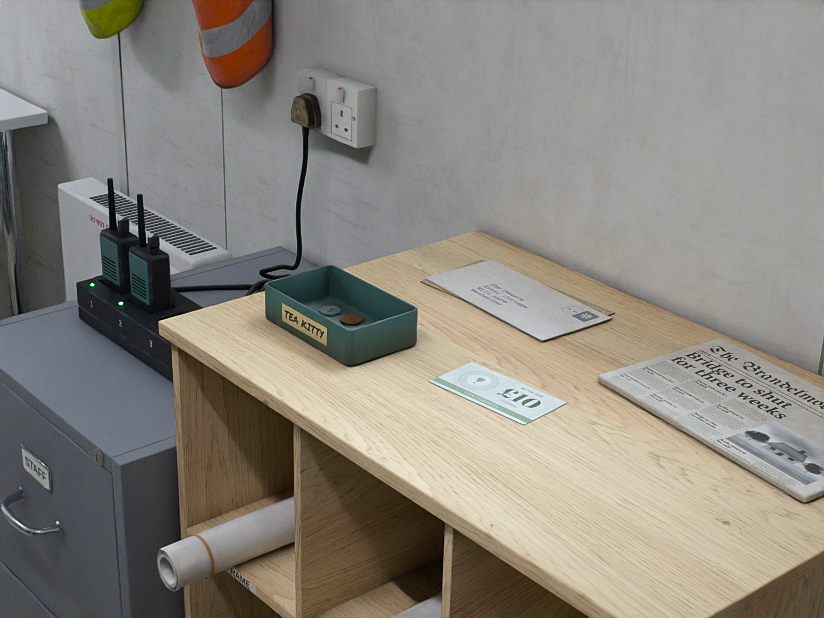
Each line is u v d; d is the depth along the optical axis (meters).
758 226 1.559
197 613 1.780
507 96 1.821
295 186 2.256
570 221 1.788
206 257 2.381
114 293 1.978
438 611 1.500
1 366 1.889
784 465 1.334
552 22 1.726
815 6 1.434
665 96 1.617
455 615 1.332
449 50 1.887
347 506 1.539
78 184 2.704
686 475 1.330
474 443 1.377
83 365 1.898
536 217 1.835
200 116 2.431
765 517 1.266
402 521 1.607
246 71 2.165
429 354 1.557
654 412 1.436
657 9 1.594
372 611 1.575
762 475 1.325
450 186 1.955
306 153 2.121
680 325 1.645
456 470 1.328
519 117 1.813
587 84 1.707
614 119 1.686
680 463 1.351
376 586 1.615
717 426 1.402
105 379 1.862
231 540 1.623
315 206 2.226
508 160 1.850
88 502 1.763
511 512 1.263
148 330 1.871
